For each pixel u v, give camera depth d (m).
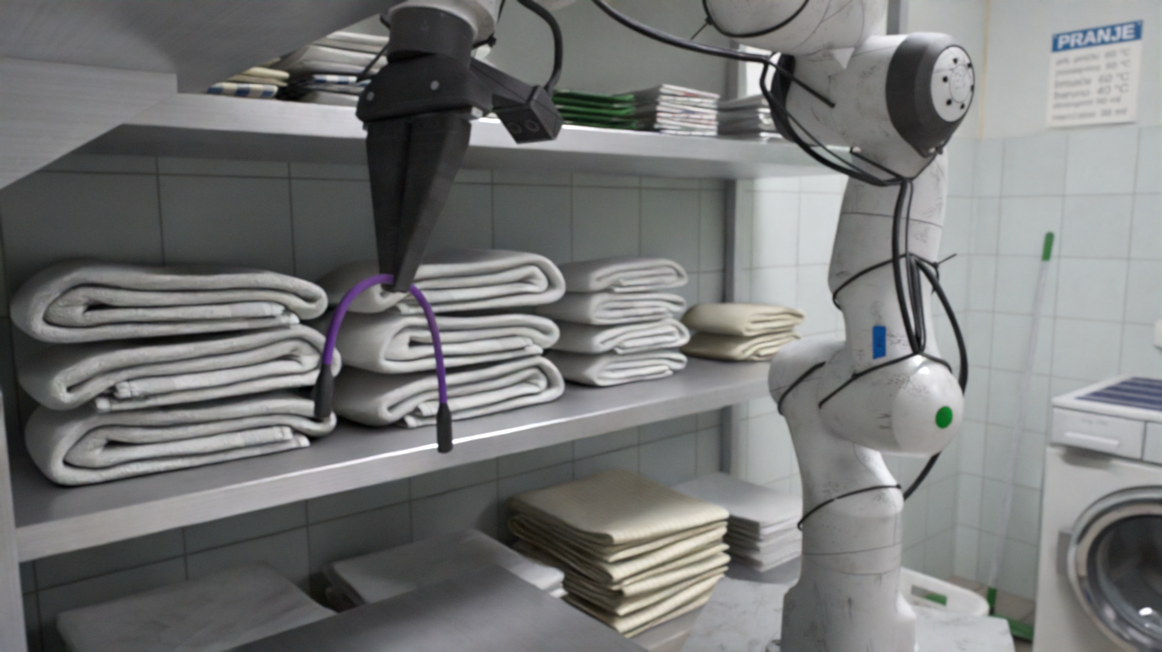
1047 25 2.686
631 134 1.233
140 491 0.891
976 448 2.984
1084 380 2.689
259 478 0.934
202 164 1.275
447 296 1.166
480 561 1.410
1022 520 2.882
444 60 0.547
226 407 0.997
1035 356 2.799
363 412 1.148
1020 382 2.845
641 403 1.306
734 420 2.103
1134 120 2.512
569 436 1.215
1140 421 2.046
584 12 1.727
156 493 0.884
